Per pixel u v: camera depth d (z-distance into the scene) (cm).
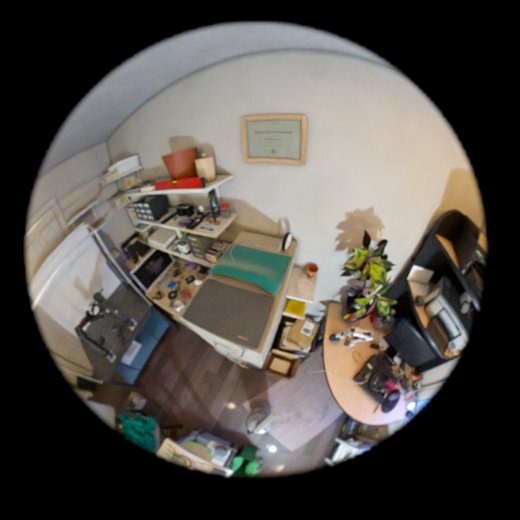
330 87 31.3
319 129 48.1
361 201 61.5
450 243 33.6
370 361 66.2
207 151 73.2
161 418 65.9
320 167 60.1
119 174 78.6
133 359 105.3
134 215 151.7
